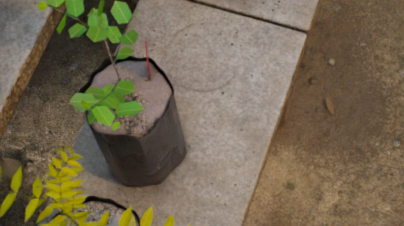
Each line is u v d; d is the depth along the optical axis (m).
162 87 0.963
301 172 1.491
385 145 1.502
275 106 1.153
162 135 0.978
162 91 0.960
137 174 1.048
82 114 1.574
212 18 1.223
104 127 0.945
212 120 1.150
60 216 0.838
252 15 1.225
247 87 1.169
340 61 1.584
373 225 1.436
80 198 0.748
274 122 1.142
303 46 1.197
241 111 1.153
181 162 1.107
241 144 1.131
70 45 1.644
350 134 1.515
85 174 1.128
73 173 0.736
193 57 1.196
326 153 1.504
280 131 1.522
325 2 1.645
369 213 1.447
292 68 1.177
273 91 1.163
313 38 1.612
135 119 0.945
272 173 1.495
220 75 1.180
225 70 1.183
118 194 1.112
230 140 1.135
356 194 1.465
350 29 1.614
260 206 1.468
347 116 1.532
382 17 1.620
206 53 1.198
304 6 1.221
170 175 1.118
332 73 1.575
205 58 1.194
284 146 1.519
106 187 1.117
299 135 1.526
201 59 1.194
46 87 1.605
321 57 1.592
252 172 1.112
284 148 1.517
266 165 1.503
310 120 1.537
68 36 1.654
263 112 1.150
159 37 1.215
